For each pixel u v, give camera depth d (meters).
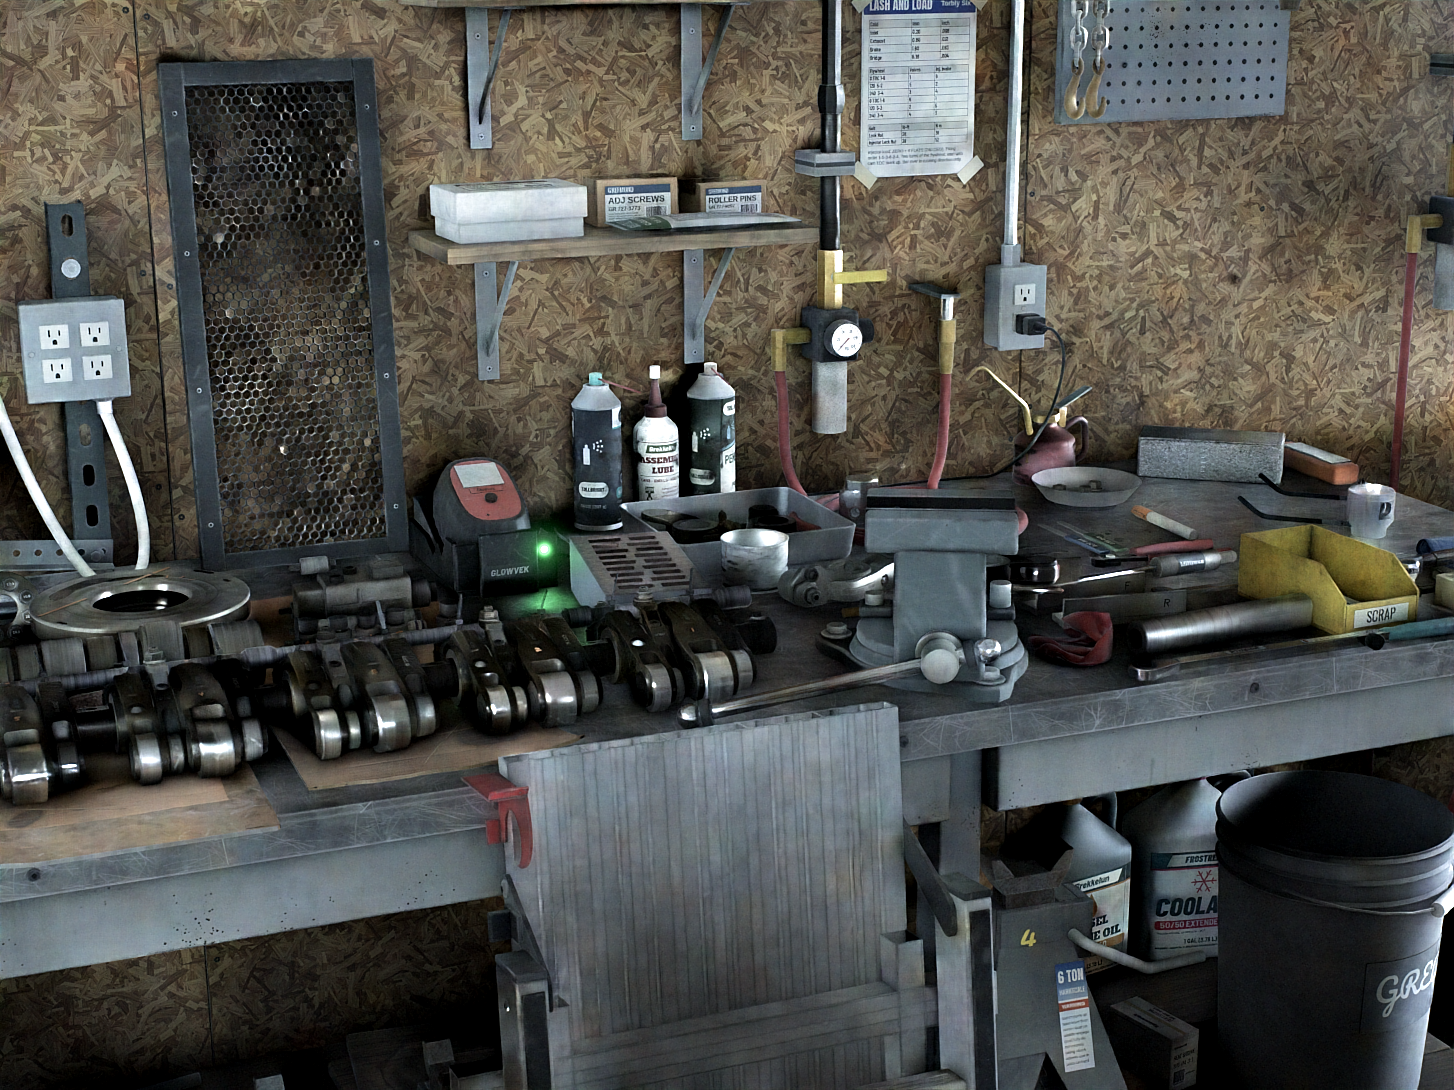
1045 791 2.301
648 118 2.886
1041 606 2.536
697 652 2.256
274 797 2.016
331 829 1.997
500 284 2.867
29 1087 2.899
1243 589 2.602
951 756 2.277
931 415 3.155
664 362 2.980
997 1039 2.619
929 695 2.274
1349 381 3.417
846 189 3.017
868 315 3.078
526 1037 1.933
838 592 2.576
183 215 2.657
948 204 3.081
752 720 2.132
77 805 1.991
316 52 2.705
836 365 2.992
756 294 3.006
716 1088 2.137
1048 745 2.288
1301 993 2.769
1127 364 3.257
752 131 2.944
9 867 1.867
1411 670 2.429
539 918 2.046
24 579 2.443
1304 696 2.381
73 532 2.735
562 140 2.850
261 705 2.131
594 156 2.871
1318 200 3.311
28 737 2.011
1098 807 3.441
